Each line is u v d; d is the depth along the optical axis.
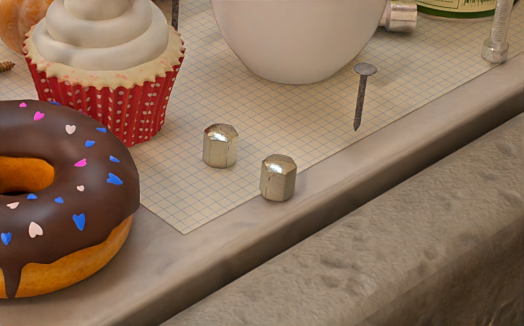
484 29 0.675
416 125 0.601
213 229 0.533
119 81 0.547
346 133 0.593
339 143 0.586
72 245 0.477
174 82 0.621
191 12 0.676
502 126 0.608
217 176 0.562
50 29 0.559
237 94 0.615
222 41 0.654
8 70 0.623
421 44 0.660
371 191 0.580
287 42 0.588
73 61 0.549
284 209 0.546
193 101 0.608
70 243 0.477
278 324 0.489
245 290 0.504
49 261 0.474
